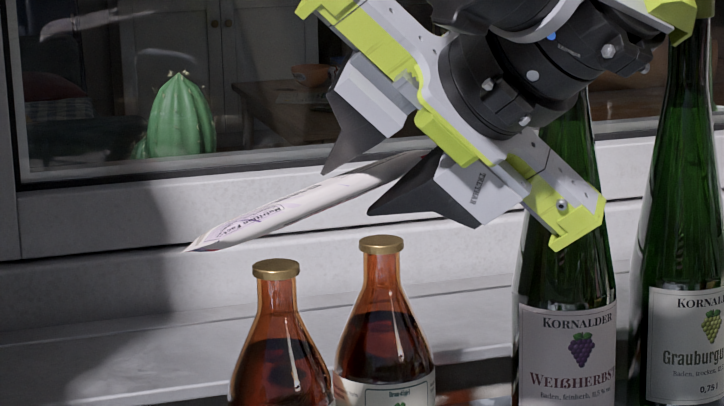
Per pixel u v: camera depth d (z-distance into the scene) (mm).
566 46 622
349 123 696
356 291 1212
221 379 1016
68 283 1134
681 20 625
